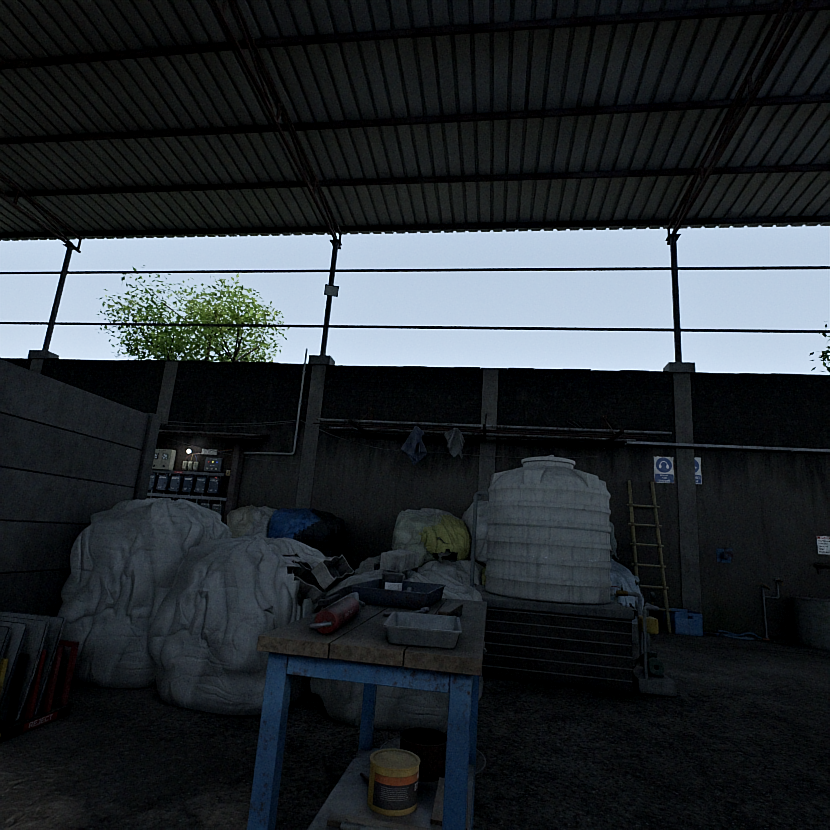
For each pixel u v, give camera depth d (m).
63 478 3.654
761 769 2.687
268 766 1.086
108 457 4.074
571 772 2.485
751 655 5.971
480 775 2.382
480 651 1.127
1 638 2.388
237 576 3.050
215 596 3.016
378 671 1.098
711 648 6.247
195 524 3.622
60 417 3.612
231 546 3.316
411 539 7.291
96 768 2.181
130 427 4.307
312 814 1.951
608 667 4.031
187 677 2.962
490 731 2.950
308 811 1.969
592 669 4.043
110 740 2.463
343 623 1.265
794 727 3.425
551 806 2.143
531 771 2.464
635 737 3.023
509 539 4.516
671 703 3.778
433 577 3.387
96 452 3.950
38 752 2.286
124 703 2.965
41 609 3.508
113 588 3.265
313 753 2.486
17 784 2.007
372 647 1.094
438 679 1.078
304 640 1.113
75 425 3.744
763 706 3.875
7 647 2.476
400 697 2.861
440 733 1.907
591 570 4.354
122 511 3.612
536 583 4.304
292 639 1.117
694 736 3.113
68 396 3.673
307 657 1.125
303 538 7.711
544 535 4.378
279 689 1.118
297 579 3.178
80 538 3.416
